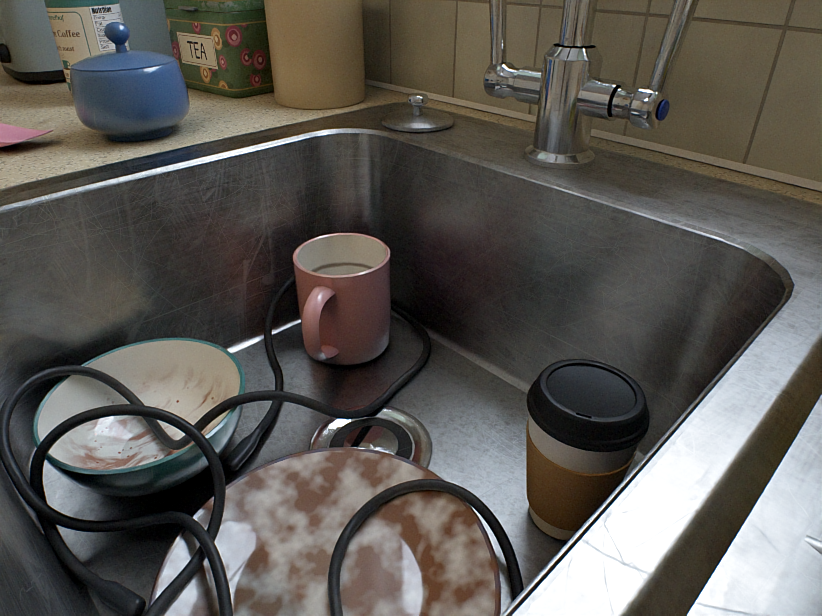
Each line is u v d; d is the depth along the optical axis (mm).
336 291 447
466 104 590
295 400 375
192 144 477
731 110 412
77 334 414
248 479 363
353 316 461
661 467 175
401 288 550
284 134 494
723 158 429
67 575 319
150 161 431
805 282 274
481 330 488
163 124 478
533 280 430
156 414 332
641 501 164
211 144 464
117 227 409
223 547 328
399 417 437
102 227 402
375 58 667
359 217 546
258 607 305
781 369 216
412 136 488
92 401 409
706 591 146
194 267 462
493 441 417
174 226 439
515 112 552
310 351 443
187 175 433
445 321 518
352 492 365
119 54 463
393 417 437
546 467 310
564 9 378
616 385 311
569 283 407
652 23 430
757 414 194
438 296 515
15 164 436
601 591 140
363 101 614
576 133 406
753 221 337
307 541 340
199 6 599
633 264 366
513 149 457
